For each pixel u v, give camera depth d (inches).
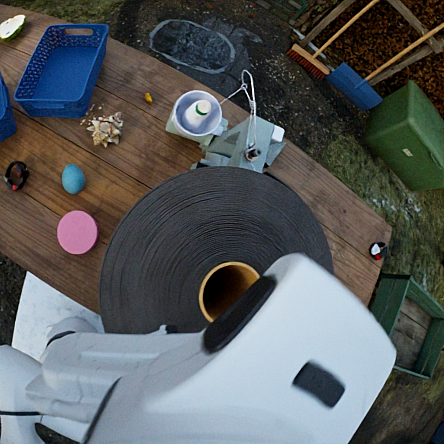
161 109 28.76
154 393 2.60
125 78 27.67
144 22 59.02
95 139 24.68
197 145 29.73
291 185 32.95
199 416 2.35
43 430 43.46
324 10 62.12
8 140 23.09
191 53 62.42
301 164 33.68
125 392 3.05
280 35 72.10
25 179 23.12
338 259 34.47
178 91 29.49
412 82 60.93
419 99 59.72
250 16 69.32
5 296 45.48
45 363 5.01
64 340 6.51
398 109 64.25
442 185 69.49
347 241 35.17
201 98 23.24
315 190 34.03
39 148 24.36
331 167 72.46
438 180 68.87
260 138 20.34
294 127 69.67
